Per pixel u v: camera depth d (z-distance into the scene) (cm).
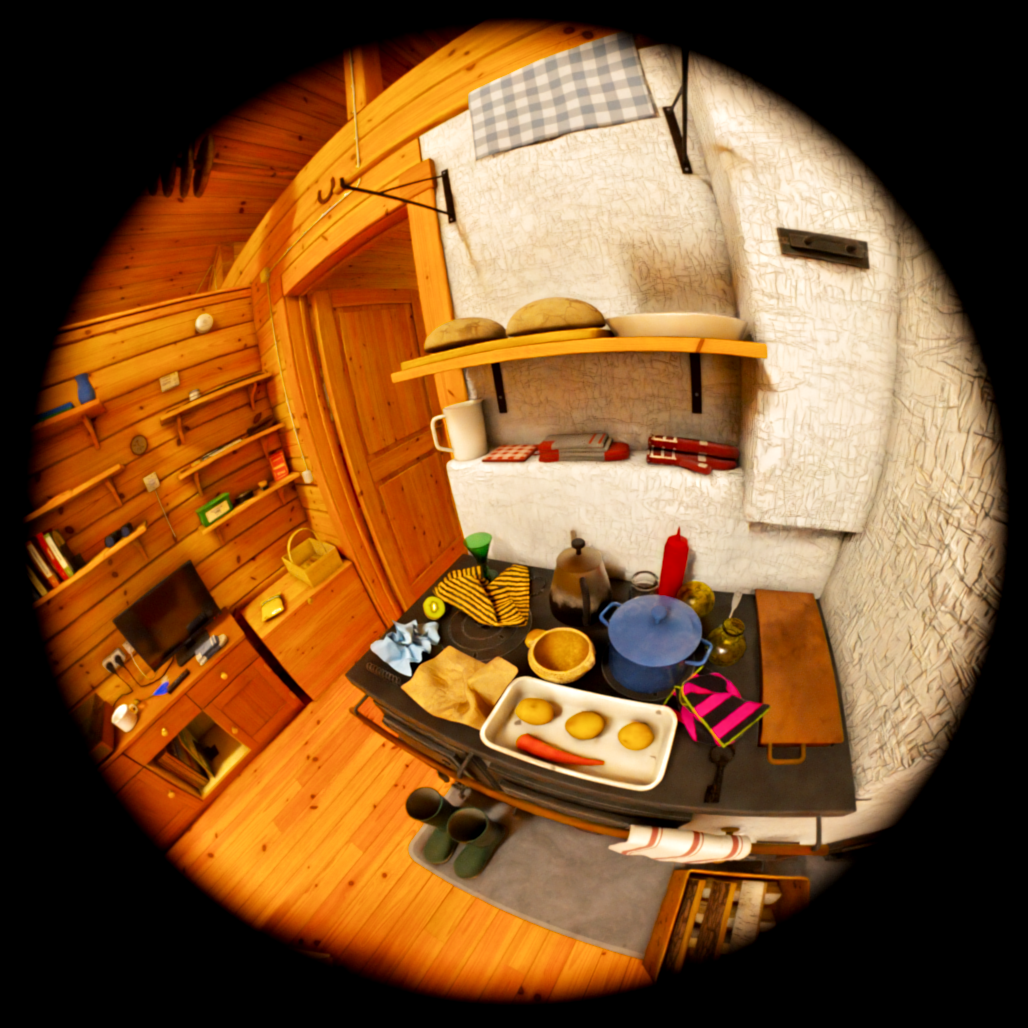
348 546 165.0
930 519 19.3
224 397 119.3
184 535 106.0
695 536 66.8
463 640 71.2
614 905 46.3
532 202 54.6
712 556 66.7
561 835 76.5
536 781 48.0
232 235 109.6
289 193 72.5
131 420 71.3
